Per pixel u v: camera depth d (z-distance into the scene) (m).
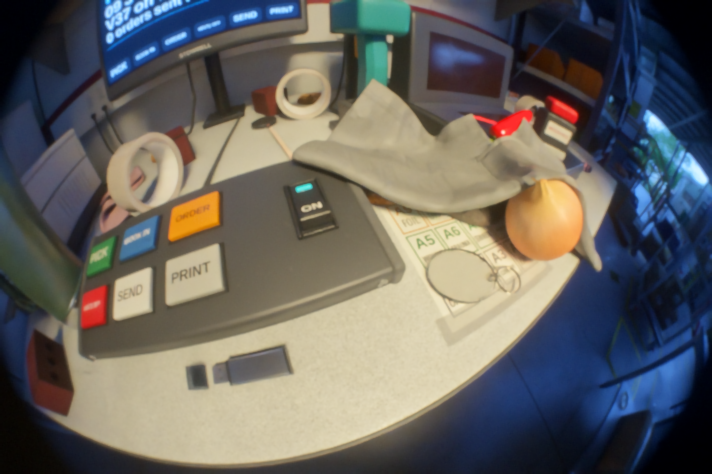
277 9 0.200
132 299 0.096
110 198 0.208
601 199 0.240
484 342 0.115
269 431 0.080
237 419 0.082
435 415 0.670
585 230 0.125
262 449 0.071
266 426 0.082
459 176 0.194
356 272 0.131
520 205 0.135
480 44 0.255
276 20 0.213
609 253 1.182
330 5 0.178
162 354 0.098
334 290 0.124
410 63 0.260
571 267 0.148
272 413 0.088
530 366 0.743
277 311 0.115
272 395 0.096
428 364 0.109
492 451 0.488
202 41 0.186
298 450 0.074
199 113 0.401
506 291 0.132
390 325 0.127
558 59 0.408
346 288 0.126
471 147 0.224
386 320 0.129
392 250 0.139
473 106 0.334
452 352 0.113
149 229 0.130
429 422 0.650
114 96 0.152
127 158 0.125
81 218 0.155
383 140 0.249
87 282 0.094
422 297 0.139
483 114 0.303
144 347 0.087
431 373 0.105
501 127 0.192
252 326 0.115
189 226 0.135
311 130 0.312
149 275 0.109
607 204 0.232
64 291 0.067
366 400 0.097
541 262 0.154
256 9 0.187
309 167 0.182
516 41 0.494
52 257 0.057
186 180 0.235
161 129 0.369
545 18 0.324
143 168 0.279
